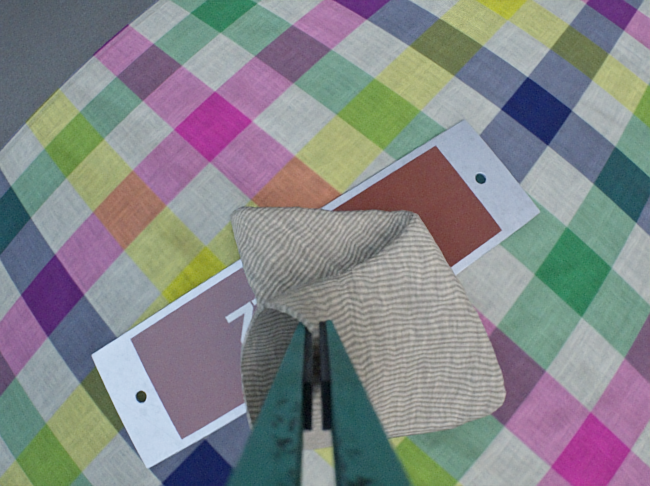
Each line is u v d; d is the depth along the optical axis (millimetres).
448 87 178
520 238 156
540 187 161
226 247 164
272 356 131
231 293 157
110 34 1208
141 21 205
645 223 153
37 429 148
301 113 179
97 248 169
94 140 185
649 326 141
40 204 178
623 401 134
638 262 149
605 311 145
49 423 149
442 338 135
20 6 1329
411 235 139
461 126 169
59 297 164
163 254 166
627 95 171
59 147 186
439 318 135
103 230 171
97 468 143
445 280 137
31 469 143
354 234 155
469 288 153
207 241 166
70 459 144
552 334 145
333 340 87
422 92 178
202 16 202
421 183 163
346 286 130
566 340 144
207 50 194
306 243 149
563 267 151
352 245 153
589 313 145
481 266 154
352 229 155
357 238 154
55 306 163
